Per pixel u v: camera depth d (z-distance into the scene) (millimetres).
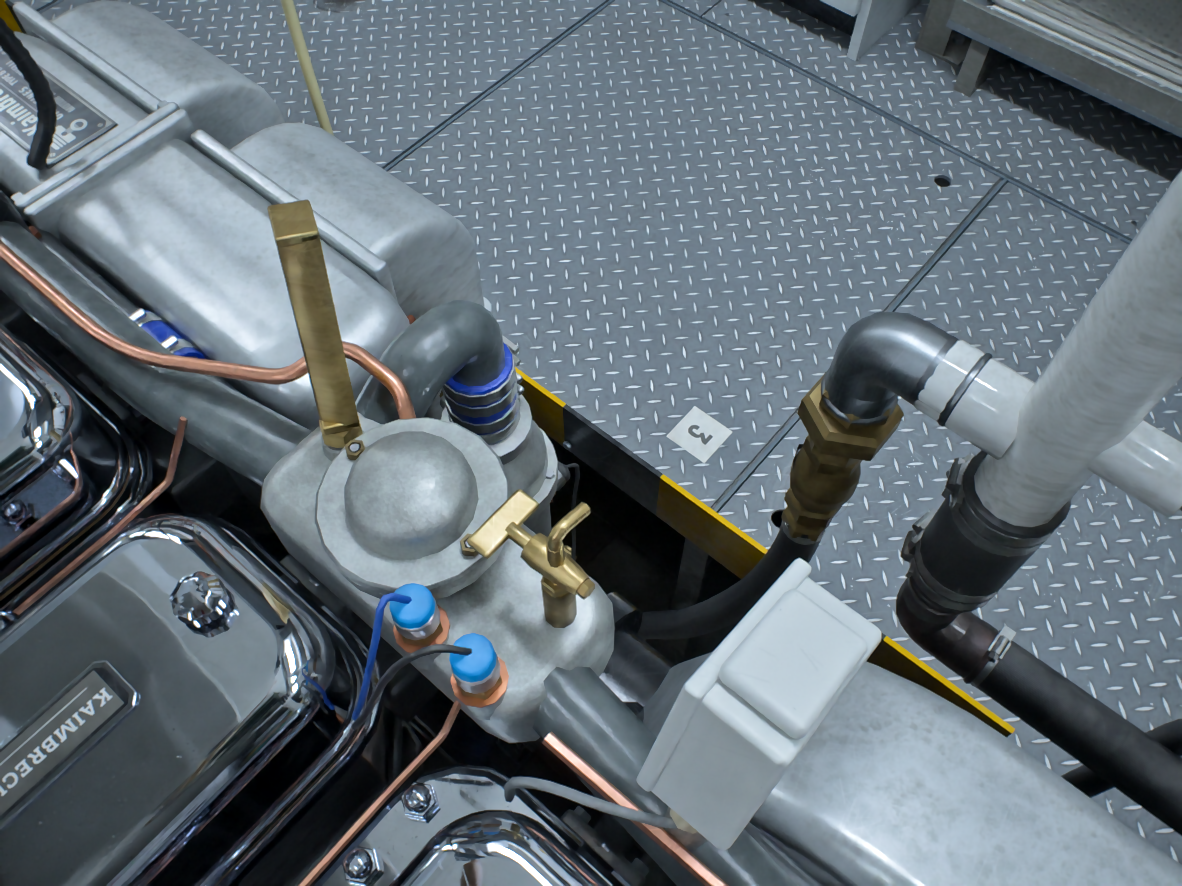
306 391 738
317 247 503
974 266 1372
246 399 668
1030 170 1468
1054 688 820
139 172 841
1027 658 836
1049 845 566
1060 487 614
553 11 1661
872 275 1364
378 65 1591
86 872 488
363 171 880
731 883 512
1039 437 589
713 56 1602
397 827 583
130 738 521
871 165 1474
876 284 1356
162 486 682
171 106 866
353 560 542
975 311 1331
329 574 591
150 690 535
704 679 397
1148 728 1044
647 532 1657
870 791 586
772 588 437
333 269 785
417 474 535
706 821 437
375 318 766
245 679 538
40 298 724
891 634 1097
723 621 1175
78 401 656
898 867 556
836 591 1124
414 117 1528
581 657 557
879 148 1492
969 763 593
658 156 1484
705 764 415
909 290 1351
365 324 763
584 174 1464
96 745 519
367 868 556
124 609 558
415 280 873
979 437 628
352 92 1557
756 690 389
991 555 694
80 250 817
